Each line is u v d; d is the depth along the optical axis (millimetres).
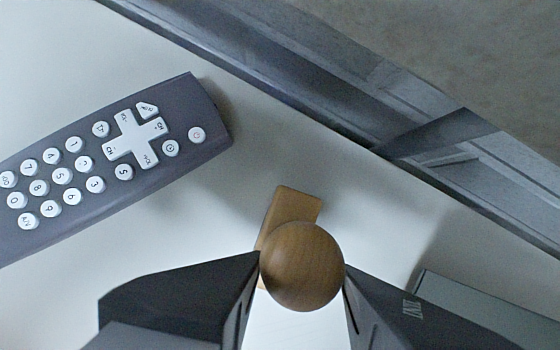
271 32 184
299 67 209
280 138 147
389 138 246
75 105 134
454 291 113
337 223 145
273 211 124
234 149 143
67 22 139
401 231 149
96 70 138
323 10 64
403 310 52
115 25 143
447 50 57
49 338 117
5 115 128
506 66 53
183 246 132
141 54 143
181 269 60
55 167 107
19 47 134
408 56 65
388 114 208
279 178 144
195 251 132
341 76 192
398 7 54
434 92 159
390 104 194
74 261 123
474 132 123
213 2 183
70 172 108
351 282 74
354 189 149
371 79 178
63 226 106
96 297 122
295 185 145
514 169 189
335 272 68
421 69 66
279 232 75
